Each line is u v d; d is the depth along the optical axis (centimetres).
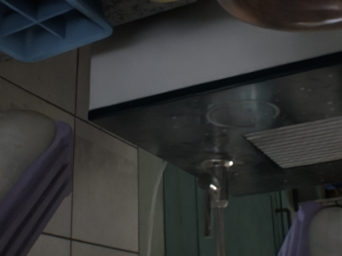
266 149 67.4
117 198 94.5
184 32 54.5
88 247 84.2
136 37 57.2
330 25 26.0
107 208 91.1
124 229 94.6
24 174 7.7
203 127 59.3
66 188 9.1
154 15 57.0
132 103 54.4
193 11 54.8
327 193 263.4
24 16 49.3
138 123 57.7
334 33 46.8
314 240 7.4
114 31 59.0
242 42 50.9
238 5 24.2
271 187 85.8
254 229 161.9
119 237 92.6
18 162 7.7
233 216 147.9
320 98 52.5
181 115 55.8
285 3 26.0
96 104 56.9
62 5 46.9
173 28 55.3
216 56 51.8
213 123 58.2
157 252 105.3
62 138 8.4
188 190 124.8
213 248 131.5
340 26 26.0
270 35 49.8
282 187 86.1
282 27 26.0
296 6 26.2
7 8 50.3
